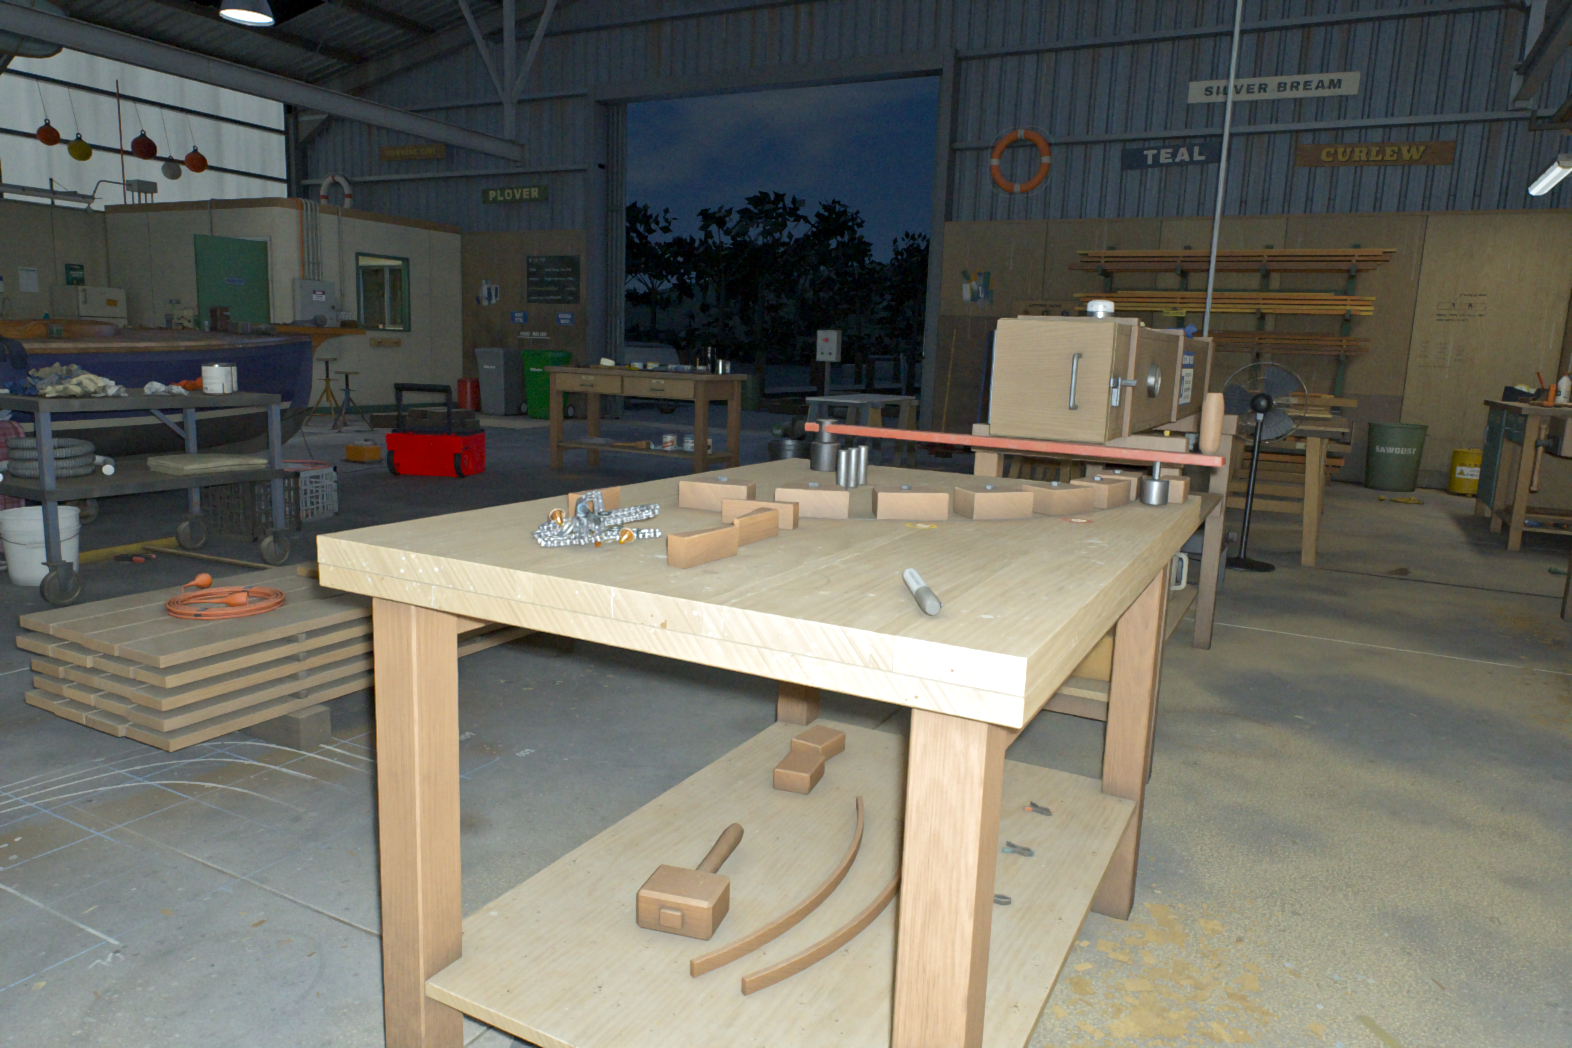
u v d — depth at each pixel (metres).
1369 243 9.266
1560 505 6.758
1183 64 9.982
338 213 12.469
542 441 10.461
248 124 14.952
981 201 11.063
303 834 2.141
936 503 1.477
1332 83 9.291
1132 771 1.888
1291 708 3.176
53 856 2.015
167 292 12.903
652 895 1.404
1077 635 0.996
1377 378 9.373
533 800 2.340
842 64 11.344
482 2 13.615
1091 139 10.320
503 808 2.295
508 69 8.462
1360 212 9.462
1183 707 3.146
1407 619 4.375
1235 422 3.639
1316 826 2.364
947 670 0.856
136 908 1.847
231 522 5.323
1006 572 1.147
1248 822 2.371
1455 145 8.932
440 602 1.122
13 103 12.468
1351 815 2.430
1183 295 9.812
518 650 3.456
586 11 13.102
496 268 14.004
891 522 1.453
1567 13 4.466
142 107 13.783
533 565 1.089
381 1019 1.575
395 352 13.451
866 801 1.847
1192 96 9.833
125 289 13.298
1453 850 2.272
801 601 0.980
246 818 2.201
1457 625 4.305
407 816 1.252
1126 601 1.240
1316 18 9.297
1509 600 4.824
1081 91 10.448
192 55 6.209
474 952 1.349
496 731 2.740
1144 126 10.216
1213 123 9.927
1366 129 9.372
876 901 1.471
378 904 1.891
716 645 0.960
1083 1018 1.643
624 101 12.903
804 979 1.319
